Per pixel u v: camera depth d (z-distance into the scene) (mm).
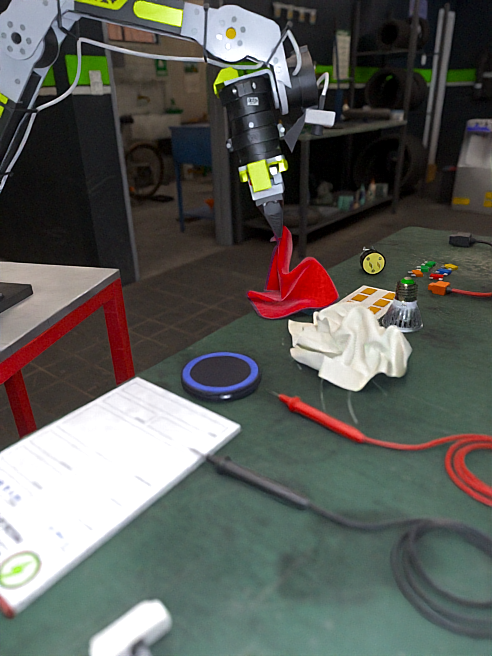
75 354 2367
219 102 3501
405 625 273
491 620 269
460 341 575
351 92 4762
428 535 327
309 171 4599
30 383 2137
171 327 2616
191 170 4169
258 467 391
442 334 592
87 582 302
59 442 417
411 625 273
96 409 459
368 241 3991
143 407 460
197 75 7366
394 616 278
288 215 3875
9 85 581
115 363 945
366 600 287
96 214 2886
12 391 1049
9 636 273
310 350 534
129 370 957
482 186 4706
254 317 651
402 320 598
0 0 2665
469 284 739
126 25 602
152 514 350
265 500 359
